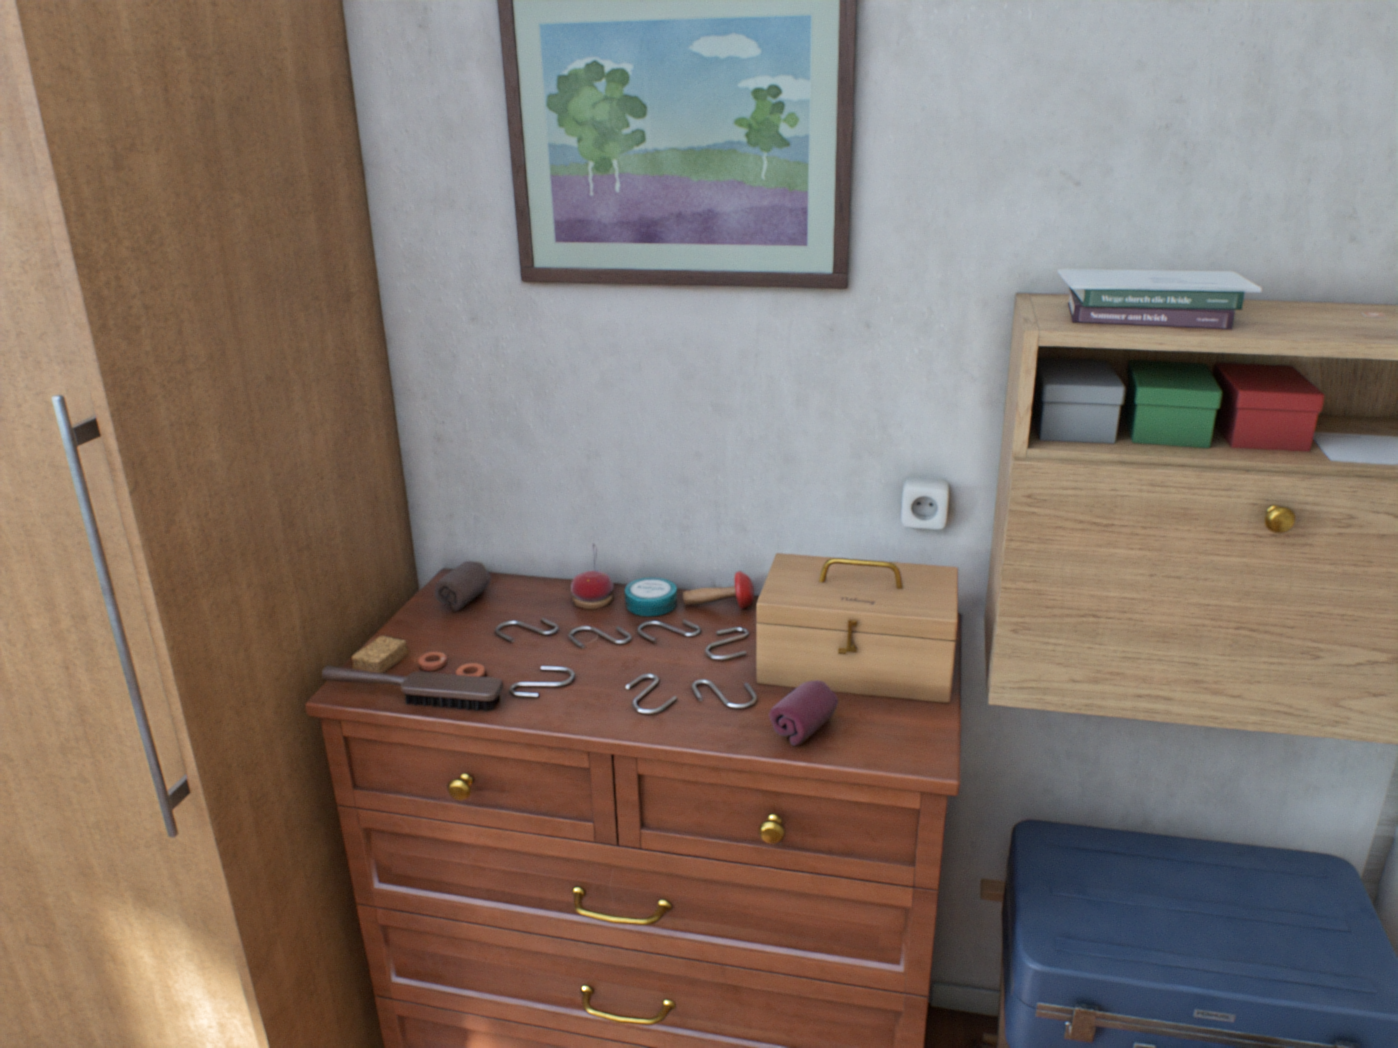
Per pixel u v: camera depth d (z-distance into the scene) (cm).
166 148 122.9
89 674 140.0
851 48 141.0
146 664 136.8
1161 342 126.1
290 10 143.5
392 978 171.5
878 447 163.8
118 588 132.8
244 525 142.6
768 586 152.3
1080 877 156.3
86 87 110.6
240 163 136.1
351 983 178.9
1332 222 137.7
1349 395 143.8
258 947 152.0
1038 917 149.2
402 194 165.3
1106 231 144.5
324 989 170.5
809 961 149.4
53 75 106.3
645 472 174.4
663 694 150.6
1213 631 136.4
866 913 144.4
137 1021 168.3
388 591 182.5
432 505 186.2
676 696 150.1
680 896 150.2
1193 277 133.2
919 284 152.9
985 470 161.3
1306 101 133.0
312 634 160.5
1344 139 133.7
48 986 170.4
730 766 137.8
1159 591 136.0
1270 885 153.5
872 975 147.8
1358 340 122.2
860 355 158.9
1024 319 134.6
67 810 151.9
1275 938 144.1
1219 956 141.6
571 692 151.6
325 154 154.5
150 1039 169.5
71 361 121.0
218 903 152.1
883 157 147.3
